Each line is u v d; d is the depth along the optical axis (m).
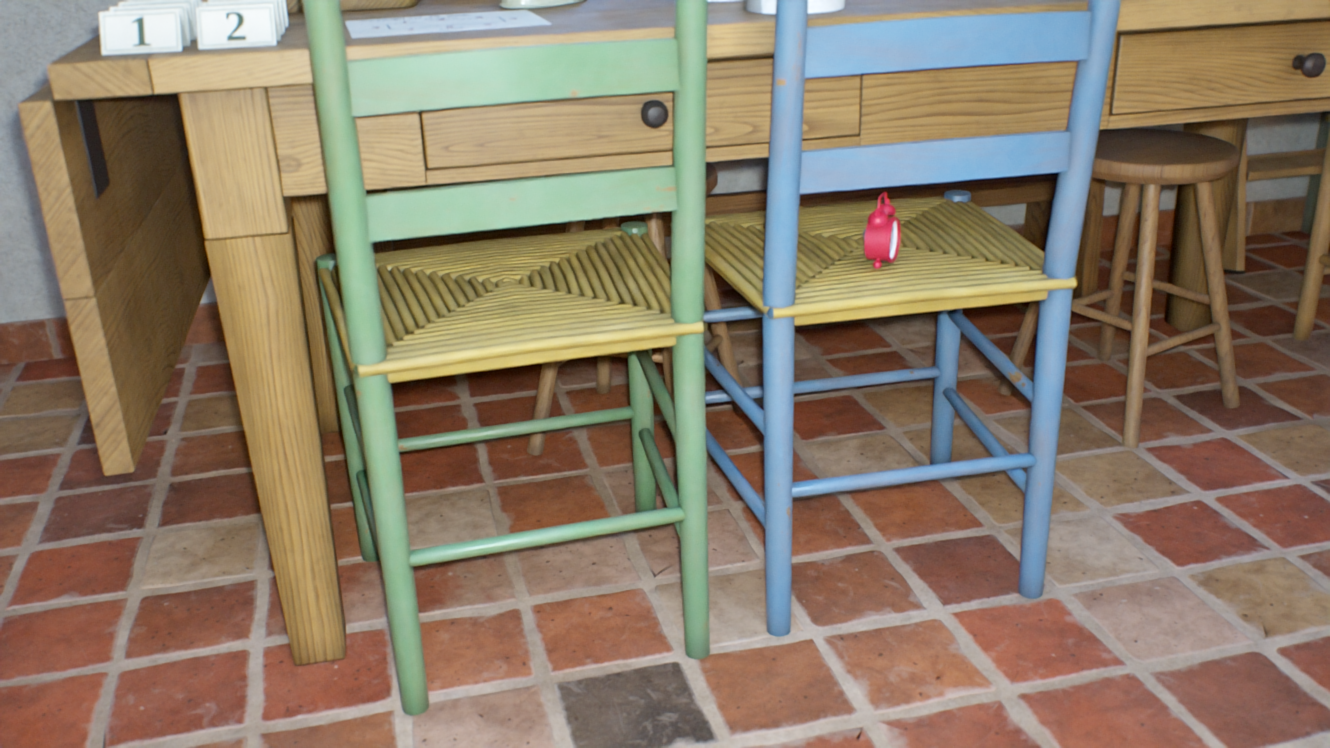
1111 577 1.651
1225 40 1.463
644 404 1.767
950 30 1.257
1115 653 1.497
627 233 1.662
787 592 1.526
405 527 1.345
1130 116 1.478
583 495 1.909
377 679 1.492
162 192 1.627
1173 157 1.918
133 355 1.358
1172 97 1.476
